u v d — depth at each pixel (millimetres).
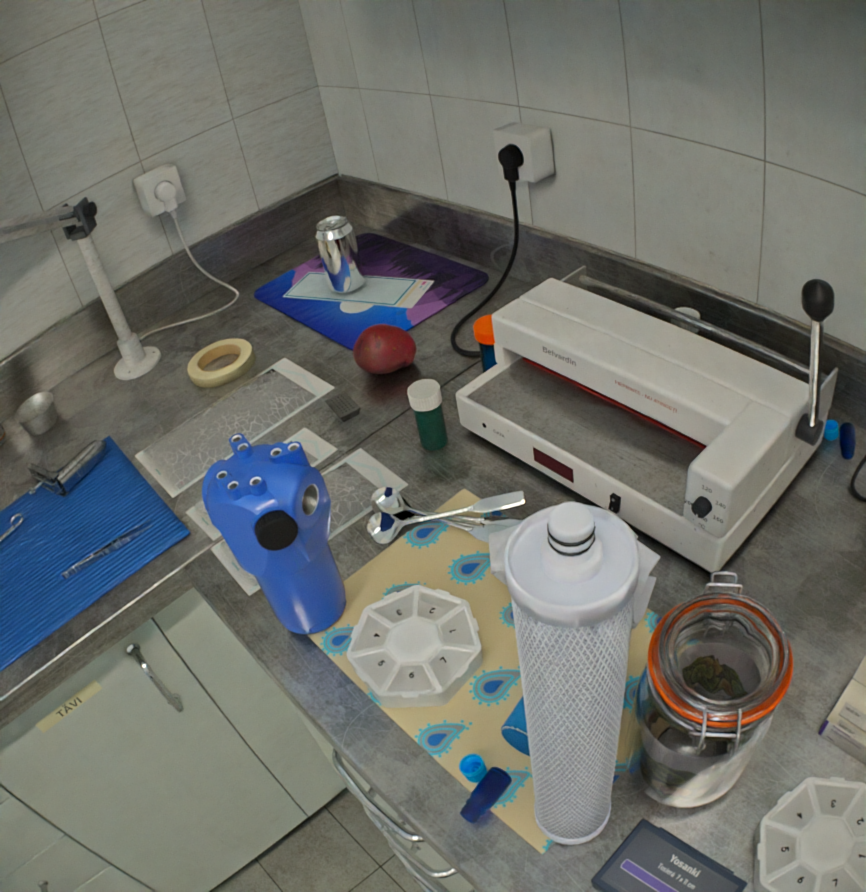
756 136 733
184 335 1260
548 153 988
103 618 803
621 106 859
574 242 1061
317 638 737
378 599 762
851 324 775
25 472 1048
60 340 1195
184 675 972
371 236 1414
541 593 326
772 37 627
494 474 873
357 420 992
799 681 603
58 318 1196
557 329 834
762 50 649
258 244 1392
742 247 848
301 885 1363
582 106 907
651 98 815
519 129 979
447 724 644
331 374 1083
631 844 515
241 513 609
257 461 633
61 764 876
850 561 685
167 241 1281
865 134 613
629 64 805
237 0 1119
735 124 745
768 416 673
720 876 475
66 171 1079
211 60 1155
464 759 600
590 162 961
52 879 944
